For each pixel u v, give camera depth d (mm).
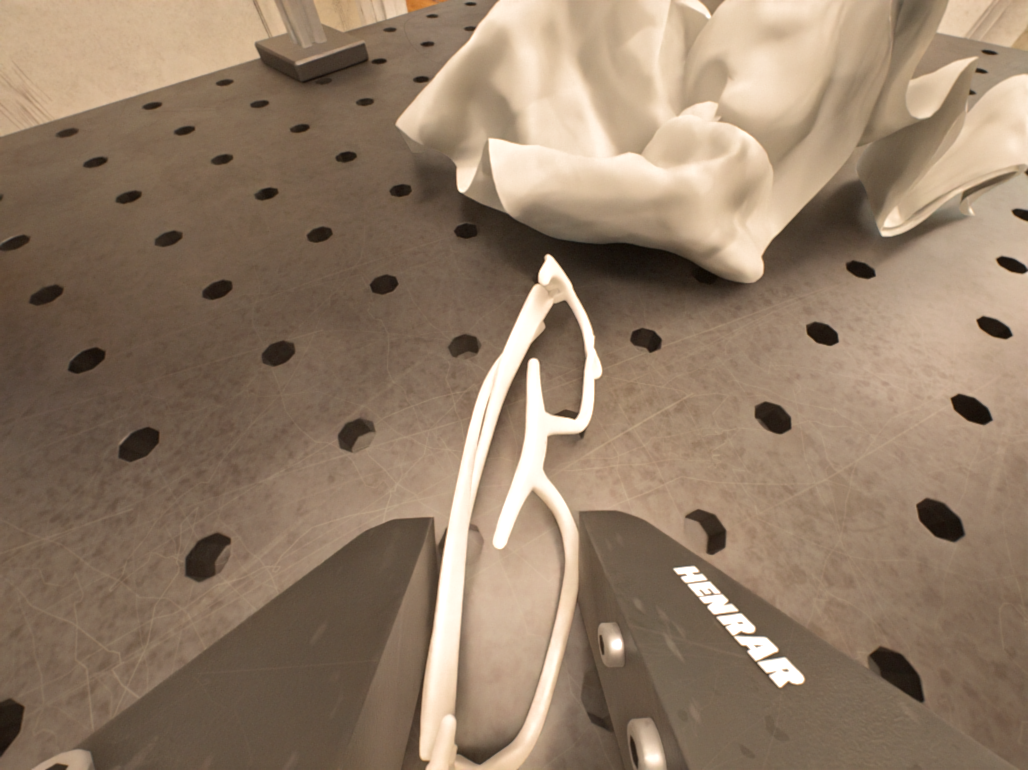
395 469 115
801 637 53
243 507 109
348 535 105
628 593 62
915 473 115
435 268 163
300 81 266
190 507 109
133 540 104
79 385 131
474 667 90
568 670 89
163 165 207
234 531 106
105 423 123
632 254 169
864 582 99
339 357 138
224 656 51
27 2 866
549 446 120
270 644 53
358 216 183
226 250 169
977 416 130
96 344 141
